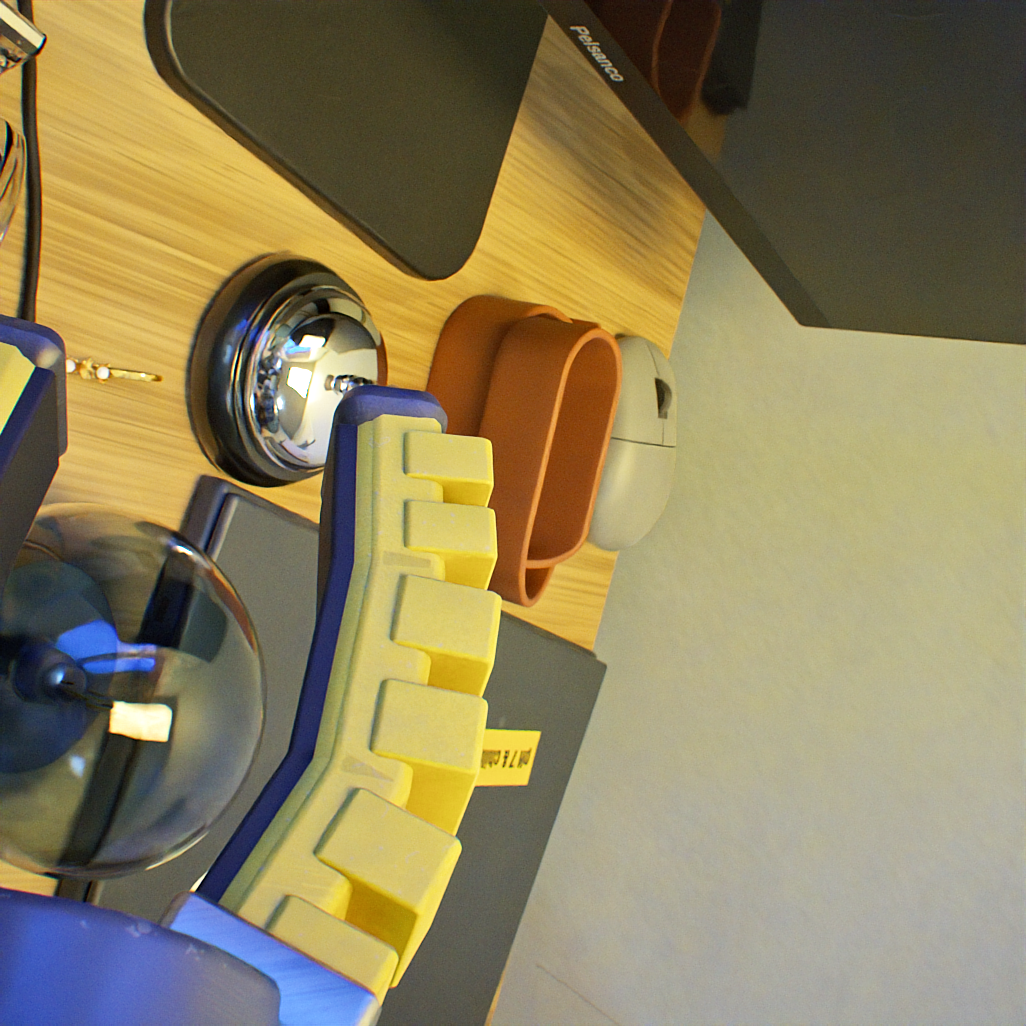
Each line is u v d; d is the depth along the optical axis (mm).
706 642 835
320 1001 131
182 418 541
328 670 160
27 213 465
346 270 603
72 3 462
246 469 551
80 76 471
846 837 772
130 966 119
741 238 649
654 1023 803
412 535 172
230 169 538
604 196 758
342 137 568
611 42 515
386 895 142
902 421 804
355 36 563
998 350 784
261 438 541
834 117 522
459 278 668
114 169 492
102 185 489
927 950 738
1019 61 452
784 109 526
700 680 833
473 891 730
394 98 589
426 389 662
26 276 466
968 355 792
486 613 167
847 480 813
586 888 841
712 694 827
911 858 753
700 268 884
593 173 745
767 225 627
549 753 768
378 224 596
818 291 681
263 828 146
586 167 739
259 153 541
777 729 804
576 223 741
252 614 559
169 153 512
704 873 808
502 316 656
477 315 662
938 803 752
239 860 143
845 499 812
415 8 589
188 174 521
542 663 745
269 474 555
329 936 137
